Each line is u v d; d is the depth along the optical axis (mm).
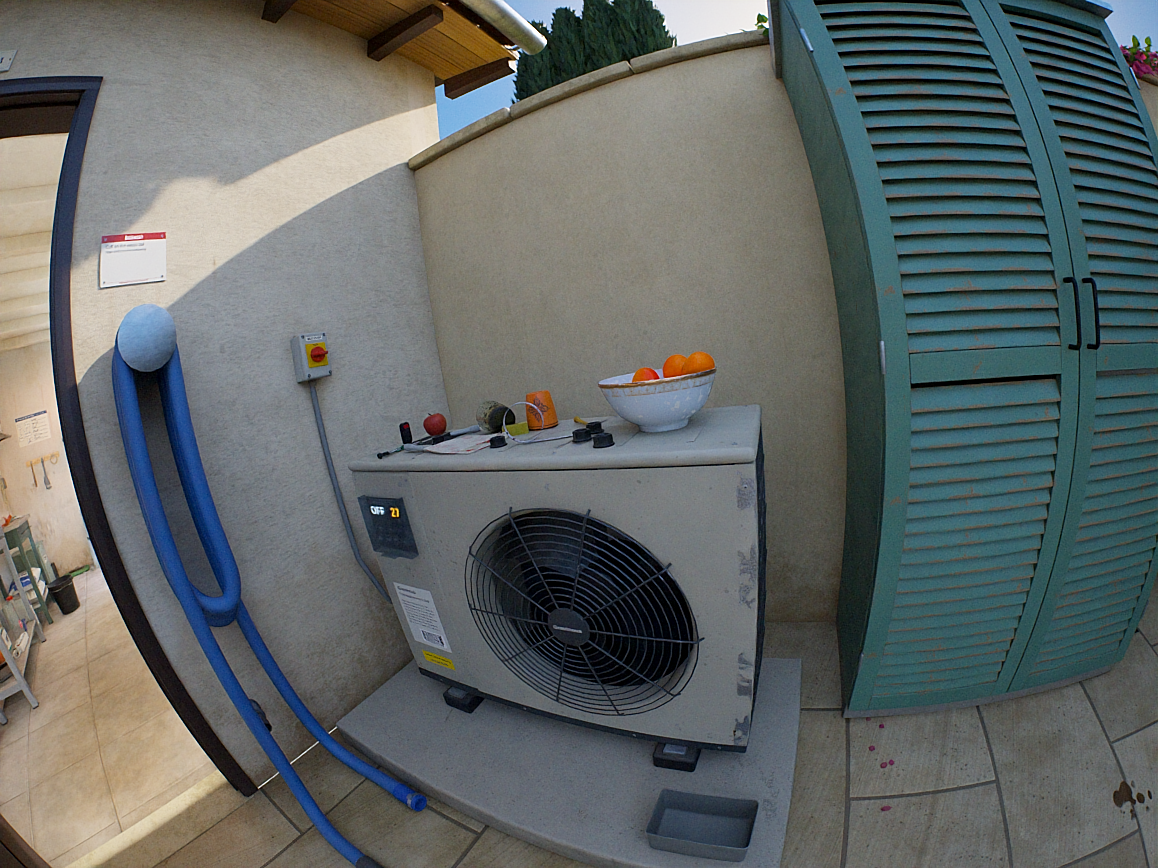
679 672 769
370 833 670
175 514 752
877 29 462
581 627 774
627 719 814
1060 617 504
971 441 593
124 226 585
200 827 506
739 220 1117
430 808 778
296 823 647
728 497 615
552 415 1006
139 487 574
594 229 1313
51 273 427
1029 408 523
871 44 480
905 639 715
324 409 1219
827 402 1131
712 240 1167
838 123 568
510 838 692
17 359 1684
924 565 684
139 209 615
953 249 536
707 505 632
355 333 1338
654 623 1102
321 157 1148
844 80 531
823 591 1247
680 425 777
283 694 852
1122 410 383
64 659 967
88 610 1557
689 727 749
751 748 769
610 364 1402
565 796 733
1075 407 455
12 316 1267
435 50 1417
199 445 835
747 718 684
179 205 725
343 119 1204
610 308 1356
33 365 1899
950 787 485
